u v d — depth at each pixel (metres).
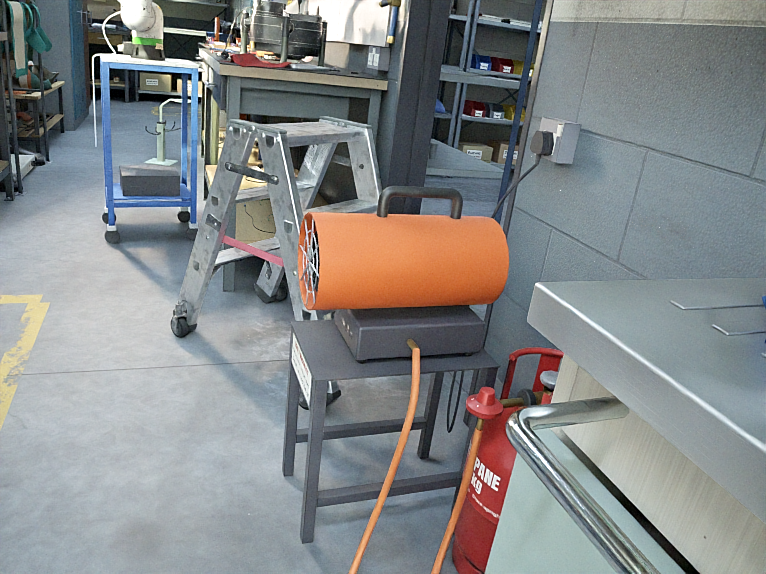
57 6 4.876
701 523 0.305
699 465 0.260
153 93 7.728
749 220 0.869
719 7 0.903
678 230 0.999
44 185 3.549
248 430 1.594
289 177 1.591
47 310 2.078
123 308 2.167
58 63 5.050
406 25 2.112
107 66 2.470
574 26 1.244
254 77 2.101
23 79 4.206
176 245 2.849
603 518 0.255
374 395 1.833
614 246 1.149
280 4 2.351
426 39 2.139
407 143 2.281
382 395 1.839
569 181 1.276
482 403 1.047
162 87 7.798
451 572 1.228
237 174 1.705
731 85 0.890
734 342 0.327
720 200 0.918
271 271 2.287
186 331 1.996
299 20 2.365
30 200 3.240
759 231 0.854
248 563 1.187
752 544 0.276
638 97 1.078
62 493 1.291
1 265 2.385
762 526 0.271
